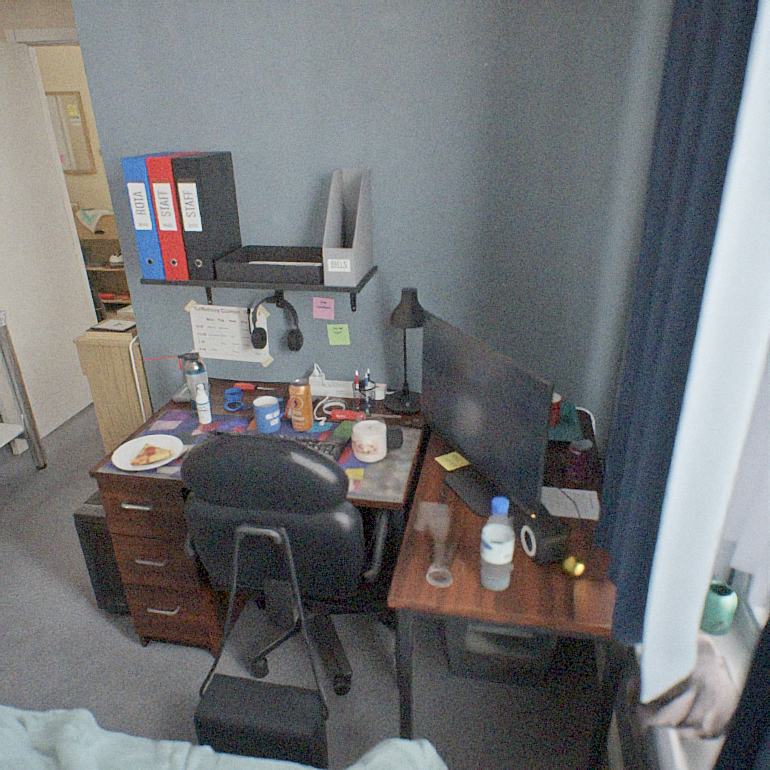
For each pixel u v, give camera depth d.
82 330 3.719
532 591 1.352
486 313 2.064
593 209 1.863
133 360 2.401
